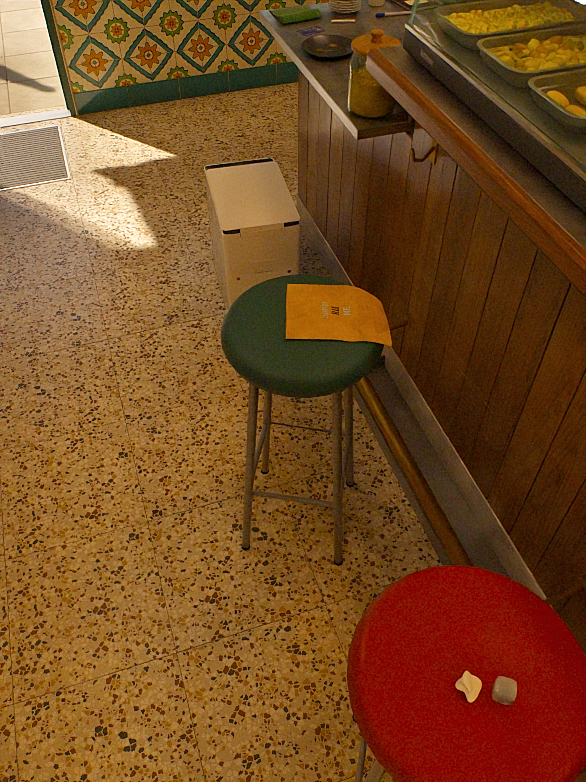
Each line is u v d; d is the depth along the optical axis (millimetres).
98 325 2524
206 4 3451
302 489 2035
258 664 1687
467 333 1740
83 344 2457
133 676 1668
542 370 1458
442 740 876
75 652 1708
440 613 991
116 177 3218
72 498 2016
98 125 3566
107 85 3581
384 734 884
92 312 2573
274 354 1352
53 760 1542
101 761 1540
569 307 1319
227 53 3661
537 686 920
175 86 3698
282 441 2156
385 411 1938
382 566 1864
